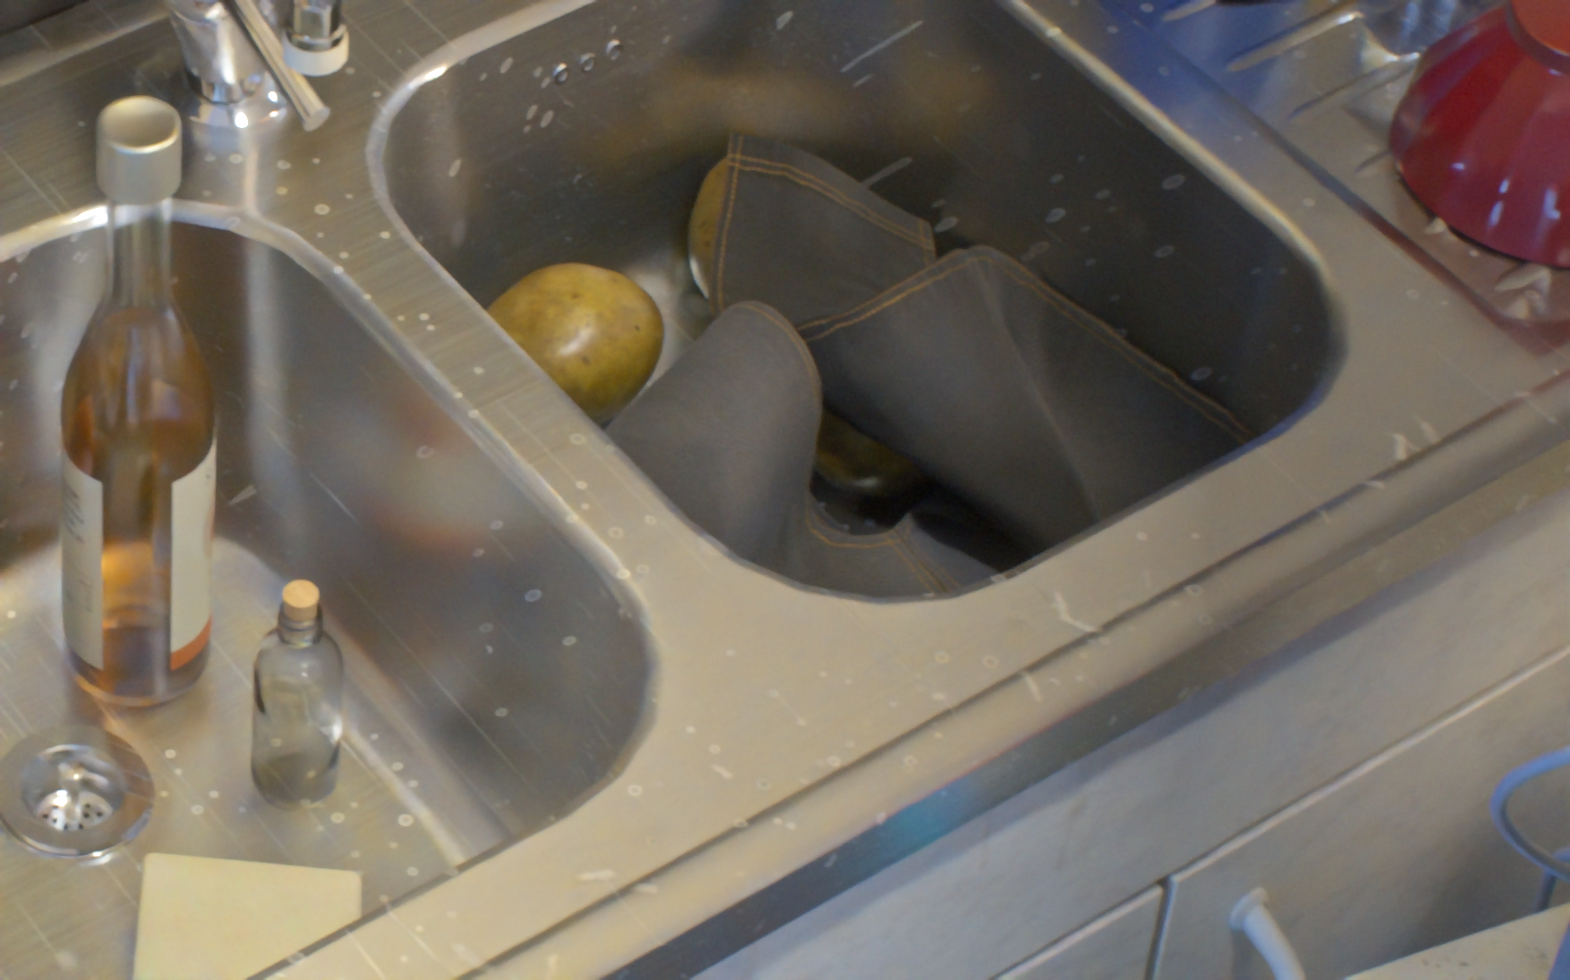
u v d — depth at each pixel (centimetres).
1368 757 186.6
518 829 182.0
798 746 164.8
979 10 200.4
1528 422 177.4
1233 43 197.0
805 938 166.5
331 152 190.7
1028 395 193.6
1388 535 172.9
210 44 186.1
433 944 157.8
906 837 163.8
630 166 206.2
